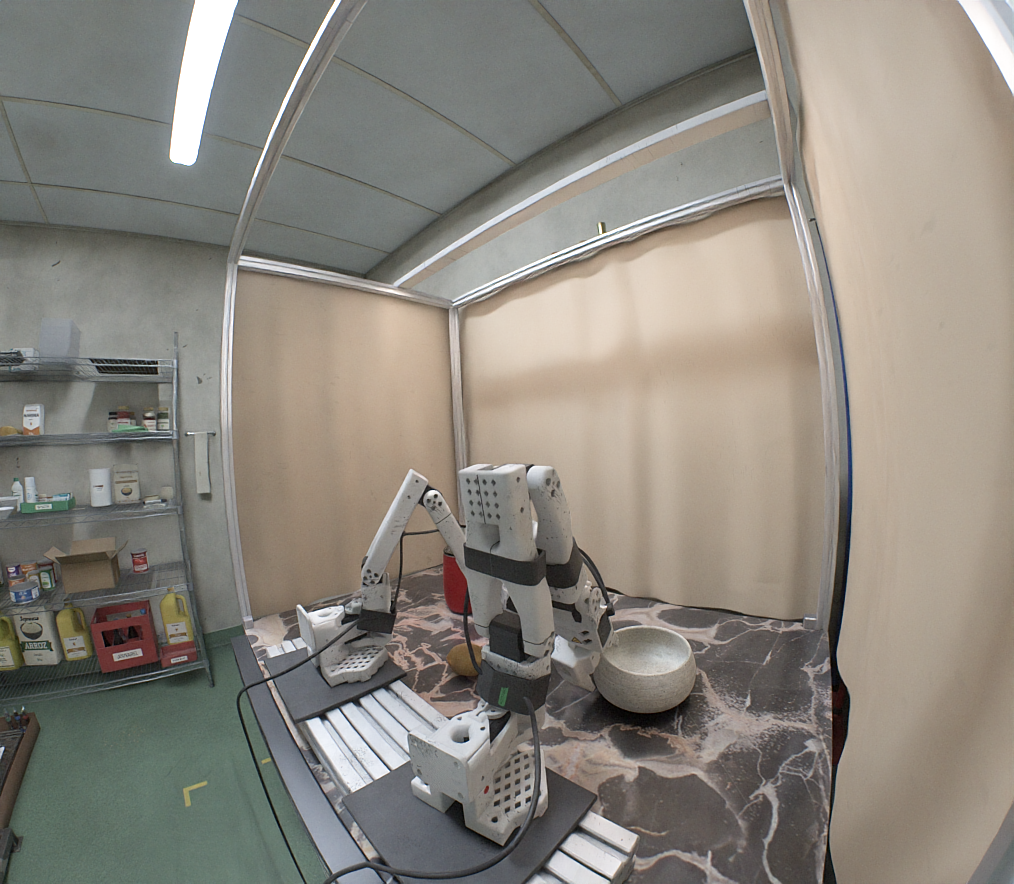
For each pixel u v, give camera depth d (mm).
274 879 589
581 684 351
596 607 316
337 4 196
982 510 76
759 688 333
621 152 443
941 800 54
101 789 642
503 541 252
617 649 448
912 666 112
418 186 1825
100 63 605
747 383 518
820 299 406
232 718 1257
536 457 839
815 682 307
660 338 621
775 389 485
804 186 864
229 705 1340
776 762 226
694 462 585
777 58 224
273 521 652
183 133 1000
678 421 601
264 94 1036
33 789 474
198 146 1137
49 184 945
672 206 1201
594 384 734
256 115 1124
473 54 1036
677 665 401
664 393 620
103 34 522
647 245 628
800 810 169
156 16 568
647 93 1190
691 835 185
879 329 202
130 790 700
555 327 791
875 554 254
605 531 723
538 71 1122
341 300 789
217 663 1667
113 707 1068
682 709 337
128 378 1612
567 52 1028
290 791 246
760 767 227
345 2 195
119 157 1033
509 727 238
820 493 441
